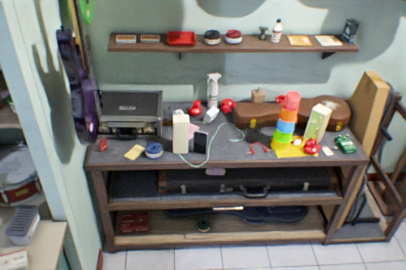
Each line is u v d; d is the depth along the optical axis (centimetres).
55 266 140.1
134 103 201.1
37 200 164.4
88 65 135.8
